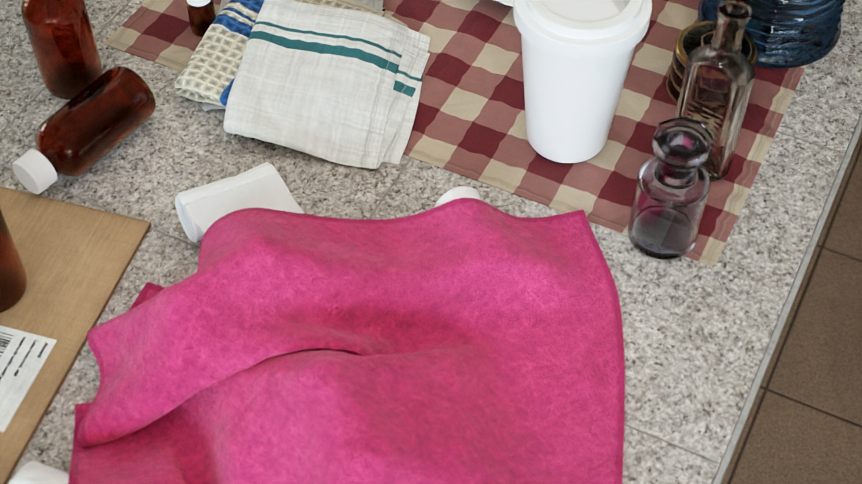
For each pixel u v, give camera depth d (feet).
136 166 3.195
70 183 3.161
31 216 3.076
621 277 2.961
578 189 3.130
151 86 3.376
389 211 3.094
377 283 2.763
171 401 2.618
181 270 2.985
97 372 2.808
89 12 3.565
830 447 5.948
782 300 2.915
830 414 6.060
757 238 3.031
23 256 2.999
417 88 3.338
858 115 3.285
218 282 2.639
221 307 2.623
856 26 3.500
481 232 2.885
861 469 5.873
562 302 2.898
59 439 2.702
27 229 3.051
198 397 2.692
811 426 6.019
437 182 3.152
